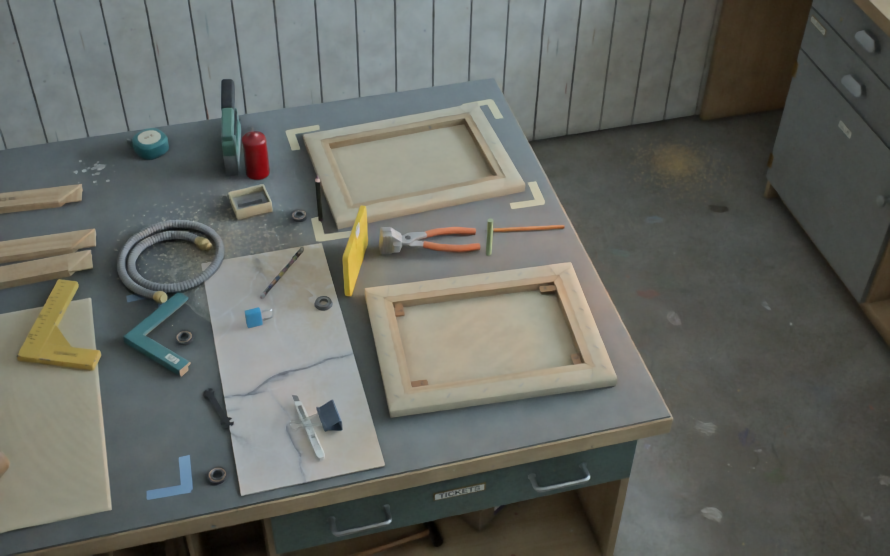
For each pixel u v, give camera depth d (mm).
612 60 3835
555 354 2065
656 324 3371
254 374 2025
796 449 3048
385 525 1957
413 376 2027
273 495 1847
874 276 3242
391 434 1937
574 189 3808
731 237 3644
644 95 3975
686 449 3045
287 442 1919
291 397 1988
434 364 2047
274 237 2287
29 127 3442
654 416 1969
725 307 3422
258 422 1949
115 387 2006
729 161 3920
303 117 2572
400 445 1921
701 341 3324
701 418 3121
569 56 3778
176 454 1904
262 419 1953
